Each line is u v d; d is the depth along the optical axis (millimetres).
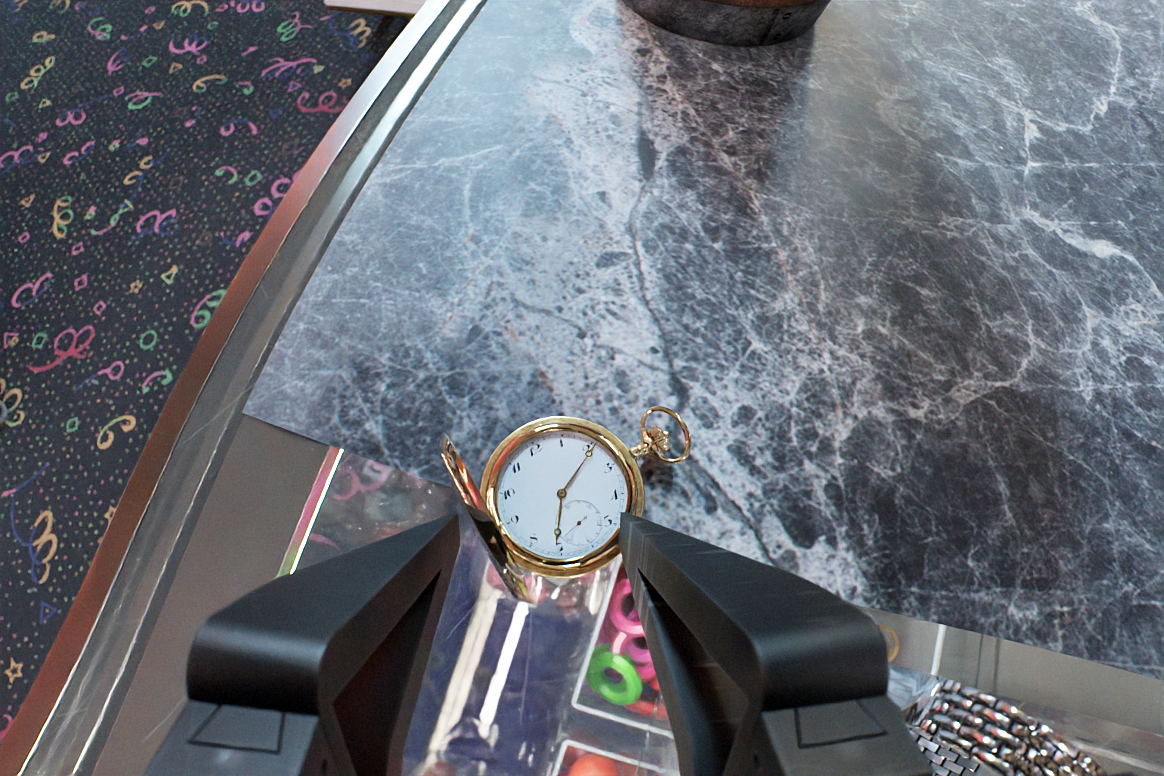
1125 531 147
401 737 94
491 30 234
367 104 217
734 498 155
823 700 65
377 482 1130
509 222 191
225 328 178
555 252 186
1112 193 200
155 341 1262
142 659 144
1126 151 210
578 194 196
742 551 150
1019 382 167
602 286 181
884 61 228
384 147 220
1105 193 200
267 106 1570
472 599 1043
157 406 1196
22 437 1167
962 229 191
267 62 1658
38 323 1292
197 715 59
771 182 198
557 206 194
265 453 170
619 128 208
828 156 204
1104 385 166
